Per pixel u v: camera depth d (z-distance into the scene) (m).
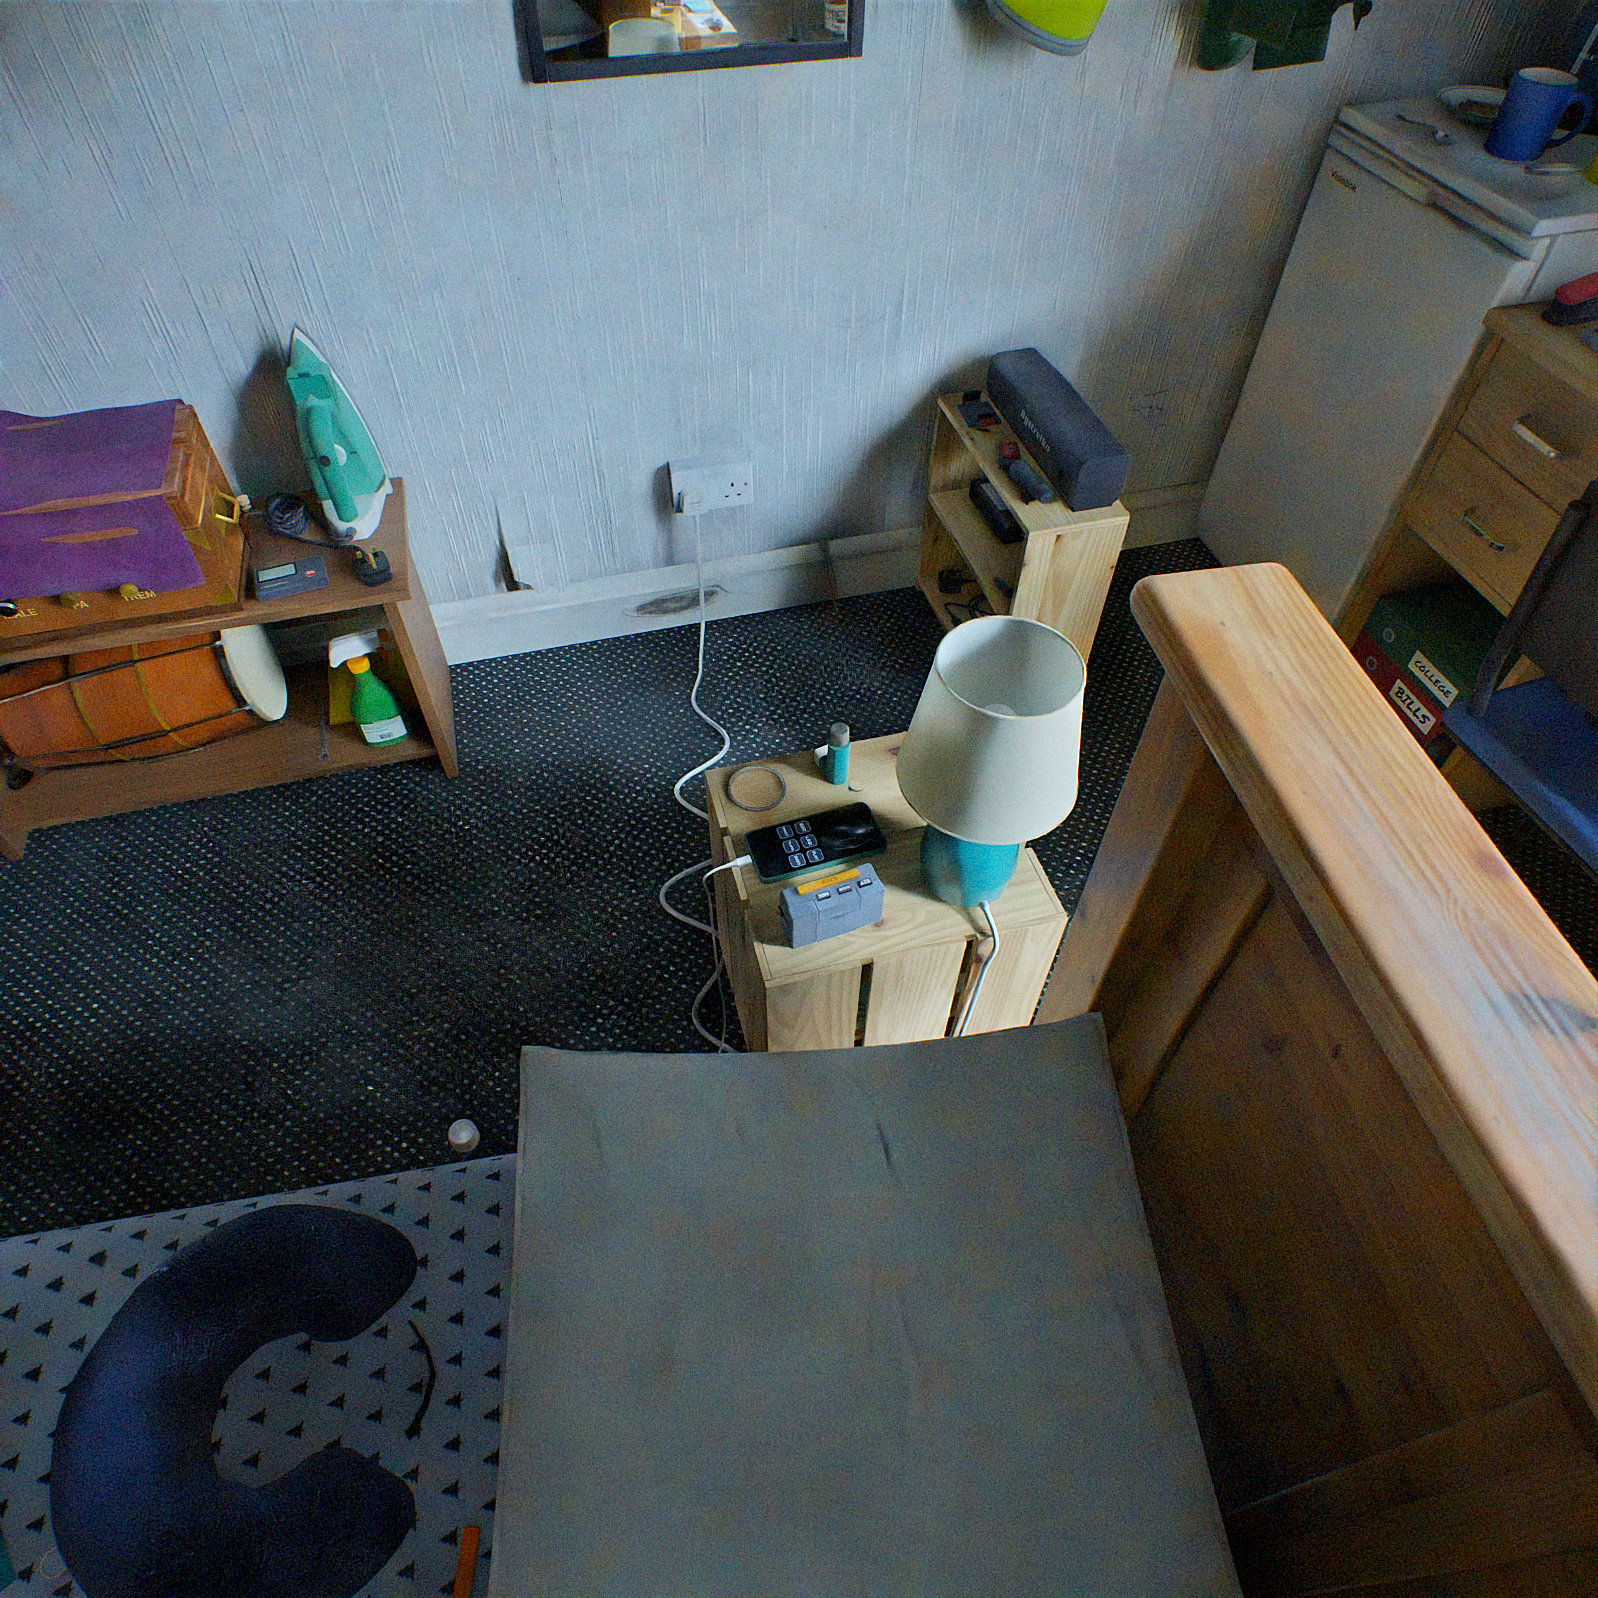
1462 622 1.728
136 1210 1.397
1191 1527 0.600
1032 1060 0.781
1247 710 0.590
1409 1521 0.614
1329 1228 0.672
